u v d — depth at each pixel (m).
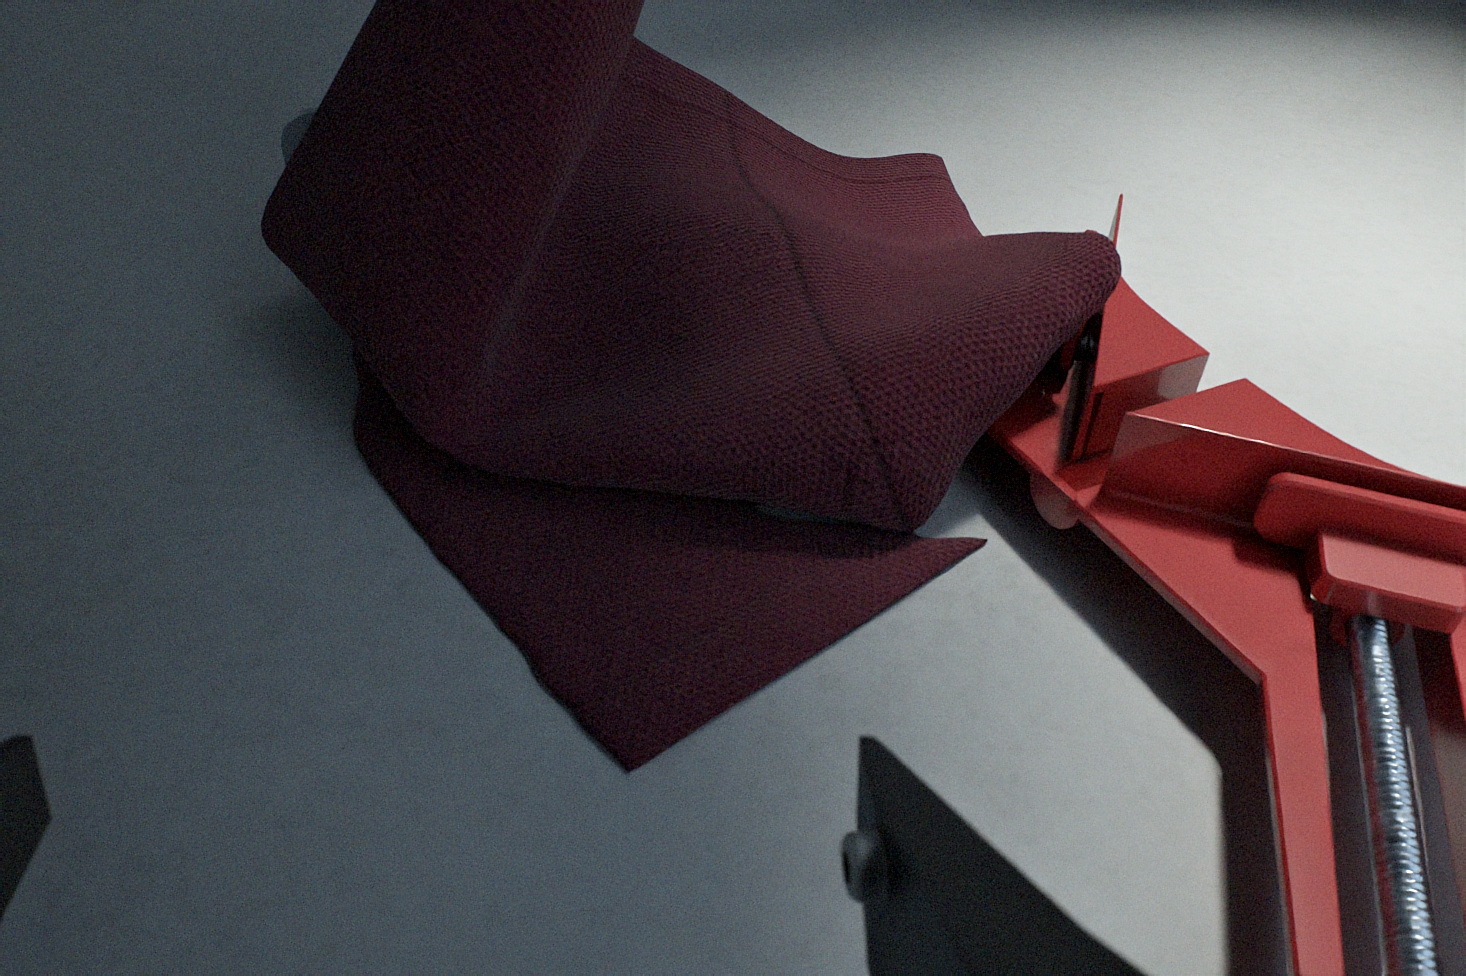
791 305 0.281
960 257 0.305
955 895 0.091
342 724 0.224
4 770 0.118
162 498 0.268
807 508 0.258
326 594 0.248
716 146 0.357
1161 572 0.239
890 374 0.253
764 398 0.256
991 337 0.256
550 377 0.286
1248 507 0.250
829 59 0.467
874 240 0.324
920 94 0.446
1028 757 0.225
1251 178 0.406
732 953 0.194
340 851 0.205
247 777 0.215
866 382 0.253
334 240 0.269
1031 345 0.257
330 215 0.270
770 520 0.266
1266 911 0.203
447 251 0.256
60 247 0.343
